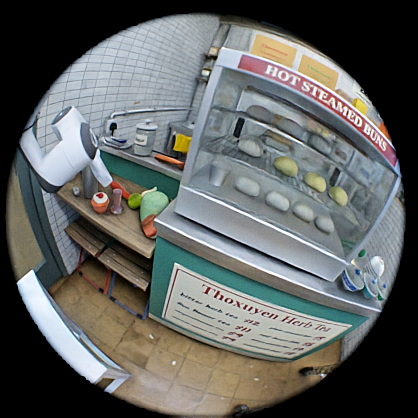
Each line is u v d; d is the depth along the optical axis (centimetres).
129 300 109.9
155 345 90.3
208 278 58.6
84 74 50.9
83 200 66.3
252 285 54.1
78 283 102.6
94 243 86.7
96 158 46.6
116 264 82.4
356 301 42.6
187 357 89.2
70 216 91.9
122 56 63.9
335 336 57.3
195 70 146.9
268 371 86.7
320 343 62.1
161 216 51.9
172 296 71.4
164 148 181.0
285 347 70.8
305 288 45.0
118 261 84.2
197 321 77.1
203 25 98.1
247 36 118.3
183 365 83.7
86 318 85.8
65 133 28.1
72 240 100.0
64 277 100.1
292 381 77.6
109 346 77.9
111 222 62.7
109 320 92.5
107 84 70.3
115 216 65.7
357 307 41.8
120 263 83.8
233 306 61.8
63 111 27.7
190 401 62.0
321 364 88.0
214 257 52.8
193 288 63.3
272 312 57.4
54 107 47.0
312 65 33.2
